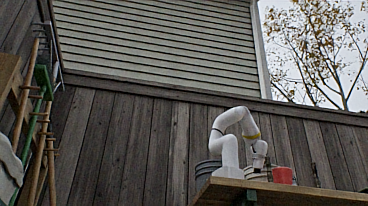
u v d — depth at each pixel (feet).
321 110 8.498
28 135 4.547
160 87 7.929
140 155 6.840
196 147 7.213
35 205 5.609
